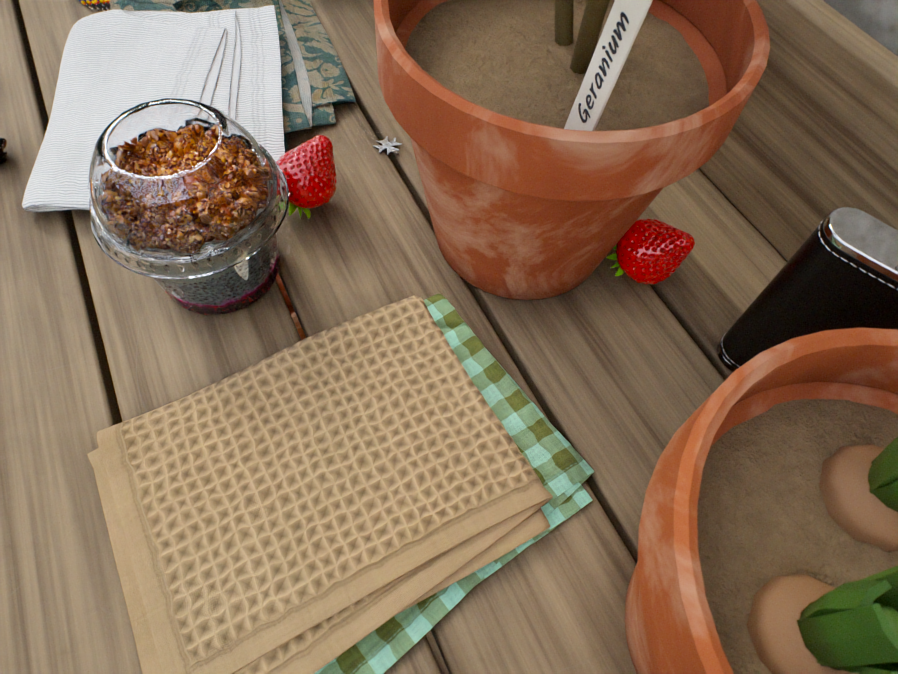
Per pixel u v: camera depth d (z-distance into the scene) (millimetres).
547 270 348
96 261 392
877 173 338
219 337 367
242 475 311
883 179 336
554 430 341
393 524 301
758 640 184
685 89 306
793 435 222
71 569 297
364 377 342
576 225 301
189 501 303
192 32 465
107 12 465
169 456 315
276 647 273
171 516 300
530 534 307
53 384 347
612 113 295
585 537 316
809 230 390
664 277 378
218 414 327
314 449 320
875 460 203
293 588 285
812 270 289
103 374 355
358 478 313
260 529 298
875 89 323
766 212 415
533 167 251
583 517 321
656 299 396
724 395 191
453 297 389
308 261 399
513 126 238
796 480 213
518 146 244
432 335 354
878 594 156
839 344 205
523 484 314
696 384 365
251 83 450
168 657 272
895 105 317
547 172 251
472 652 286
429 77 250
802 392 231
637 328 384
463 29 321
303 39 505
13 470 321
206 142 336
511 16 329
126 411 341
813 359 210
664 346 378
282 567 289
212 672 268
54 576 296
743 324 346
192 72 441
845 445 220
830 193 368
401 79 261
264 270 364
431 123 260
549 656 287
